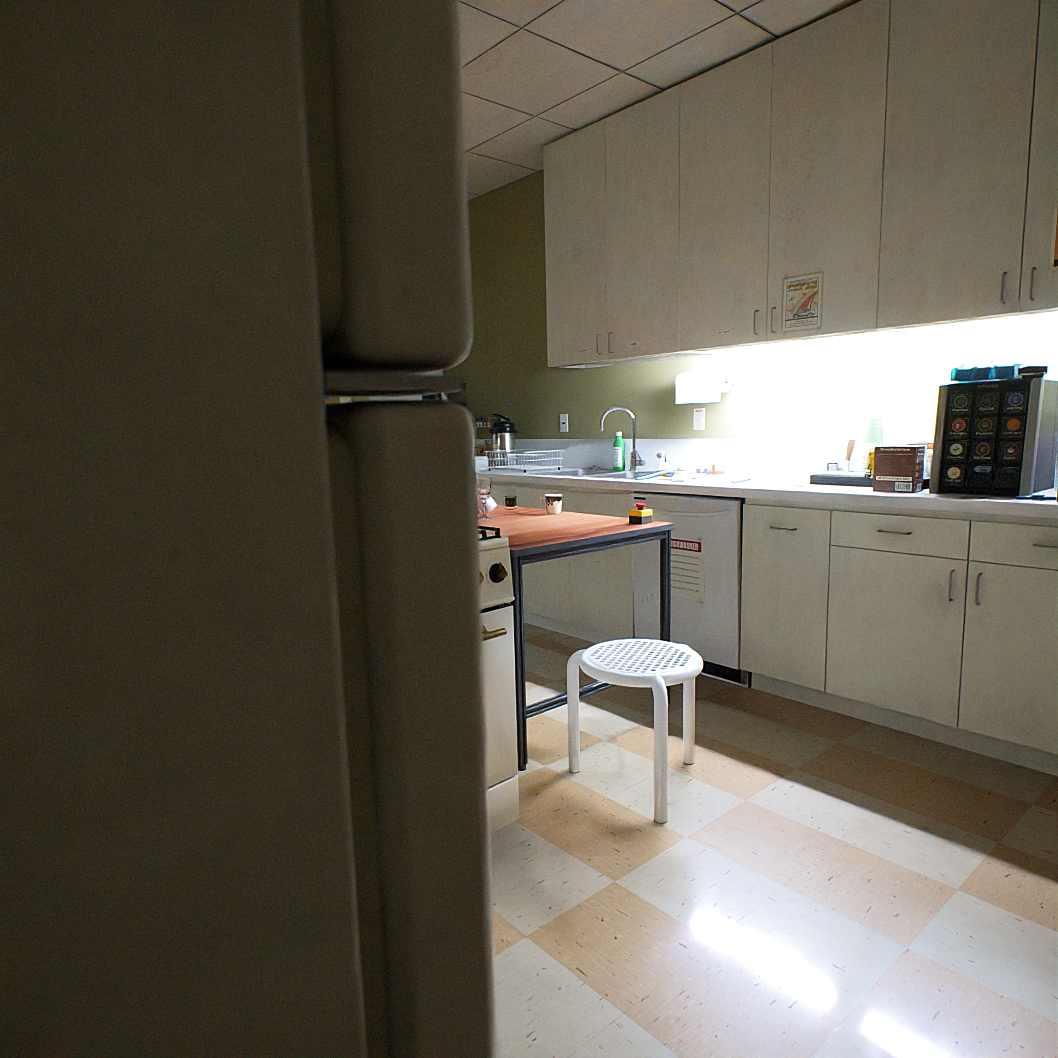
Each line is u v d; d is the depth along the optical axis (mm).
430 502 332
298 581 294
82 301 237
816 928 1713
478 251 5195
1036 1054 1361
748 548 3079
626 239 3783
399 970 349
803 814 2207
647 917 1766
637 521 2936
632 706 3082
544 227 4663
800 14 2916
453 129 322
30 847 242
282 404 283
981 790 2321
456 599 347
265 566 285
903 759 2544
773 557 2994
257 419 277
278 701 293
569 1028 1447
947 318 2688
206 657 273
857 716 2898
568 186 4050
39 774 241
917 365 3069
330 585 304
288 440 286
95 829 254
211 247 261
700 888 1870
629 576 3612
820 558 2839
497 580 1877
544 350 4793
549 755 2645
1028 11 2402
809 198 3028
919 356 3059
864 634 2740
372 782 337
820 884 1874
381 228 303
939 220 2671
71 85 230
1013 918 1729
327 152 295
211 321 263
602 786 2409
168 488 259
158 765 266
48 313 231
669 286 3612
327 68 292
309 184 284
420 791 343
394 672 329
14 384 227
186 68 250
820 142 2967
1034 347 2750
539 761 2600
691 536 3267
